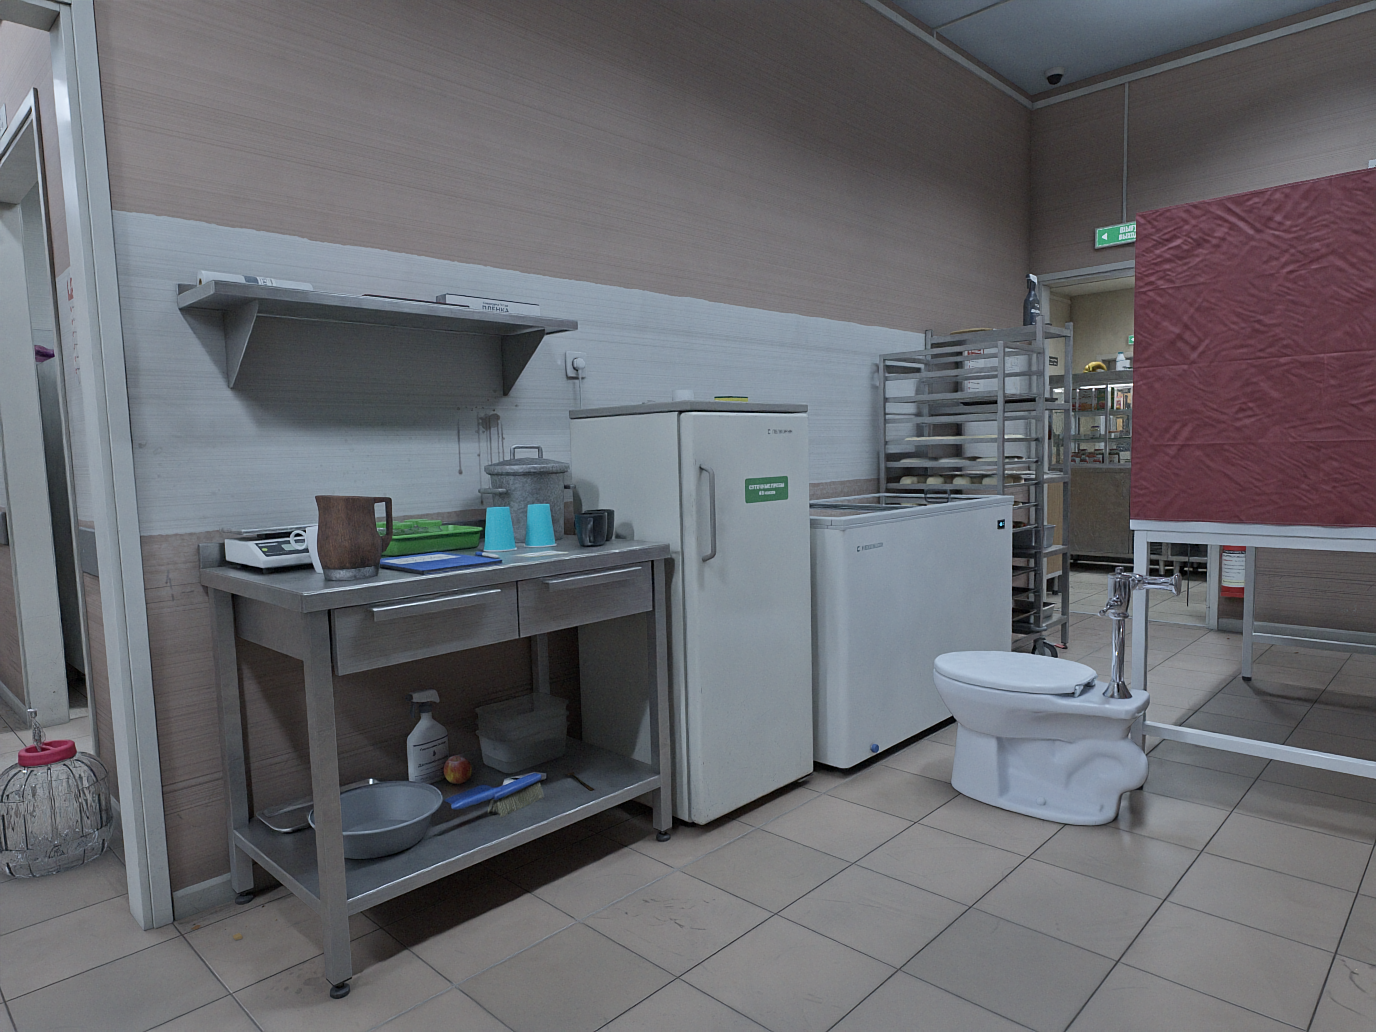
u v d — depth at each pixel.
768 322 3.615
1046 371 5.525
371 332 2.379
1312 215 2.262
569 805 2.214
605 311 2.976
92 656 2.724
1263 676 3.929
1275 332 2.338
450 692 2.607
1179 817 2.500
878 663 2.952
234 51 2.099
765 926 1.990
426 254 2.486
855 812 2.594
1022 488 5.533
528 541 2.359
